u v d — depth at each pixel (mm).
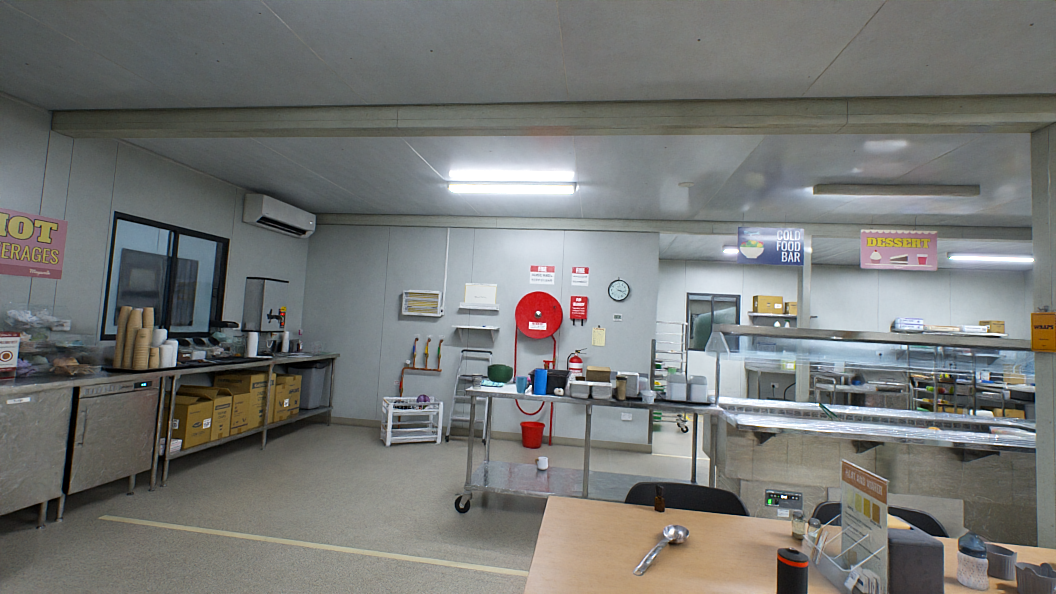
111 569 2522
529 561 2849
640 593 1224
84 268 3592
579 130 2842
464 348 5918
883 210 4685
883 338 3390
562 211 5446
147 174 4057
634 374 3692
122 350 3581
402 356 6029
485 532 3209
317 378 5847
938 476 3066
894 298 7996
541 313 5601
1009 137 2930
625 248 5718
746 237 5091
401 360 6027
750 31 2047
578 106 2785
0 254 3079
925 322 7901
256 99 2973
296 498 3616
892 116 2530
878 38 2048
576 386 3404
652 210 5176
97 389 3146
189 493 3600
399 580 2567
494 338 5872
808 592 1273
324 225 6321
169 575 2495
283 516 3287
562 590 1218
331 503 3557
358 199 5405
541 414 5719
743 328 3534
